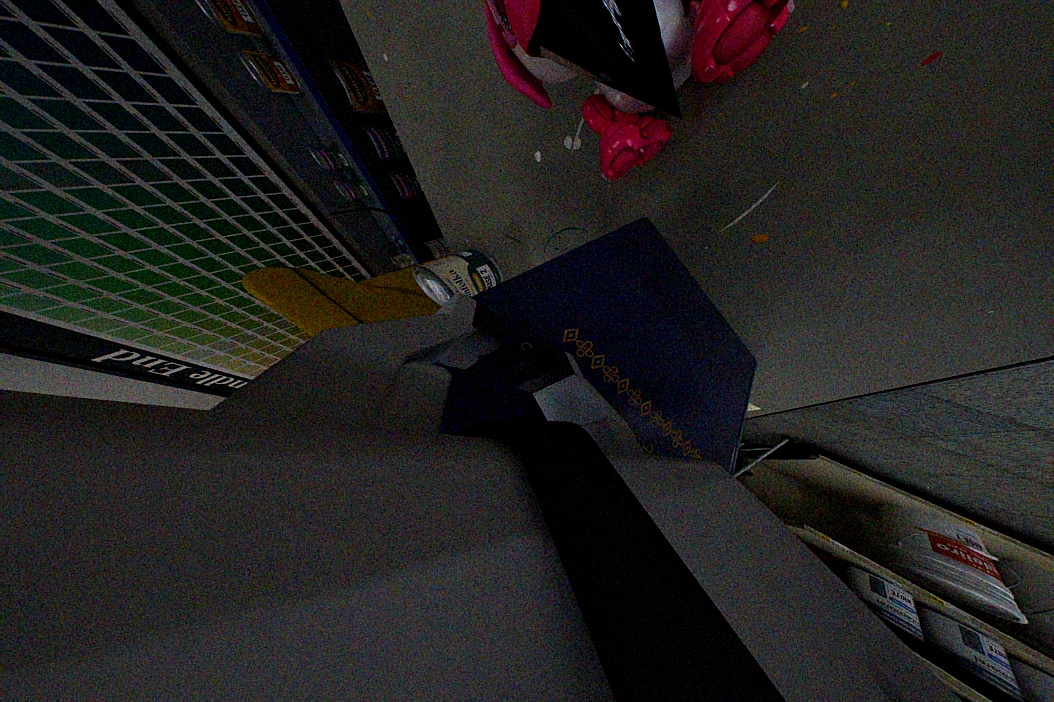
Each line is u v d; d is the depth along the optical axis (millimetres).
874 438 1039
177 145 859
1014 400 679
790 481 1492
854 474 1151
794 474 1448
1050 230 99
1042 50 77
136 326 1039
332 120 916
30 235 769
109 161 789
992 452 815
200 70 820
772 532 55
